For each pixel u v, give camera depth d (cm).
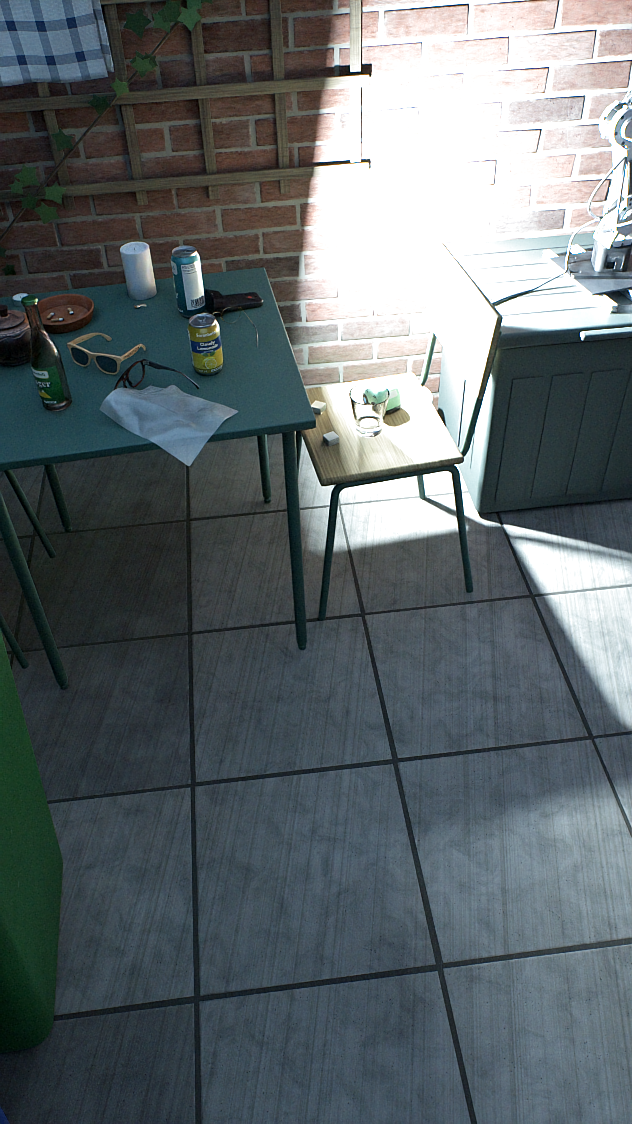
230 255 249.9
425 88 225.6
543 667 214.2
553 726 201.5
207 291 201.4
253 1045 154.3
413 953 165.1
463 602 231.4
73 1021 158.3
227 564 245.1
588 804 186.4
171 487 271.5
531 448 238.8
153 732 204.2
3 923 122.9
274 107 224.5
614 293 226.5
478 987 160.1
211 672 216.8
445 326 207.5
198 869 178.8
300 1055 152.9
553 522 253.0
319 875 177.0
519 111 232.1
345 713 206.3
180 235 244.5
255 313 201.5
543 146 239.0
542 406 230.1
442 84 225.4
